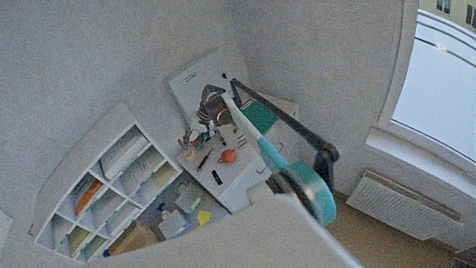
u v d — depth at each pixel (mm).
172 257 103
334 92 887
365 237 1184
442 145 563
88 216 498
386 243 1049
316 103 1040
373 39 537
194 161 1009
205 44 941
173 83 807
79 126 570
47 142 446
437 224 605
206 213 905
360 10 490
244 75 1287
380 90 665
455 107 419
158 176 739
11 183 266
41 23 259
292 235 88
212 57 917
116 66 626
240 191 952
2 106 204
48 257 411
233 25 1025
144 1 581
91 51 506
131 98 742
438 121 548
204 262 91
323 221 181
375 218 1264
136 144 548
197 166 978
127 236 714
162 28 715
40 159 421
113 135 485
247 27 973
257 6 812
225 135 1094
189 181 1087
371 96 725
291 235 89
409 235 977
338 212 1454
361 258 1063
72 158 485
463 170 480
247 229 110
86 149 489
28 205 352
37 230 254
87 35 461
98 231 477
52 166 481
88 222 467
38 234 244
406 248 908
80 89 527
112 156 531
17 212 277
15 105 269
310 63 871
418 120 662
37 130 392
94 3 414
